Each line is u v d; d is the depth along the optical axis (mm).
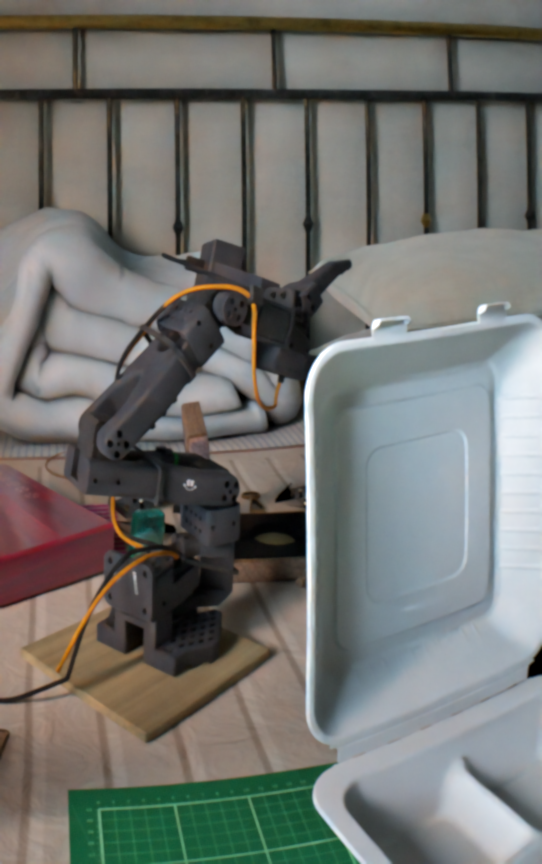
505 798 374
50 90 1481
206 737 495
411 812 372
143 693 540
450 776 383
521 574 459
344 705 411
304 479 993
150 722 504
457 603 456
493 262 1081
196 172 1518
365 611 438
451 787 379
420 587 451
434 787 380
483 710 411
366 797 371
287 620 648
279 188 1522
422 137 1533
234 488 616
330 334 1516
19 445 1202
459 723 404
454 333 447
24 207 1508
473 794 365
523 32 1507
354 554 441
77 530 752
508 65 1543
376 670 431
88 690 546
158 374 602
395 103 1533
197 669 569
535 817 349
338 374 442
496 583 469
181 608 621
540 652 492
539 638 439
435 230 1528
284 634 625
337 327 1516
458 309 1020
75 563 739
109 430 579
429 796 378
